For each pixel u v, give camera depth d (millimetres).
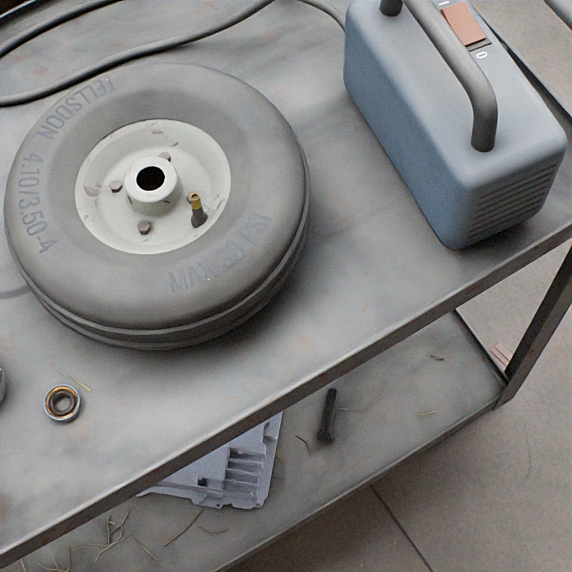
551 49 1835
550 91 867
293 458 1304
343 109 876
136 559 1243
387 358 1367
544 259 1631
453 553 1413
